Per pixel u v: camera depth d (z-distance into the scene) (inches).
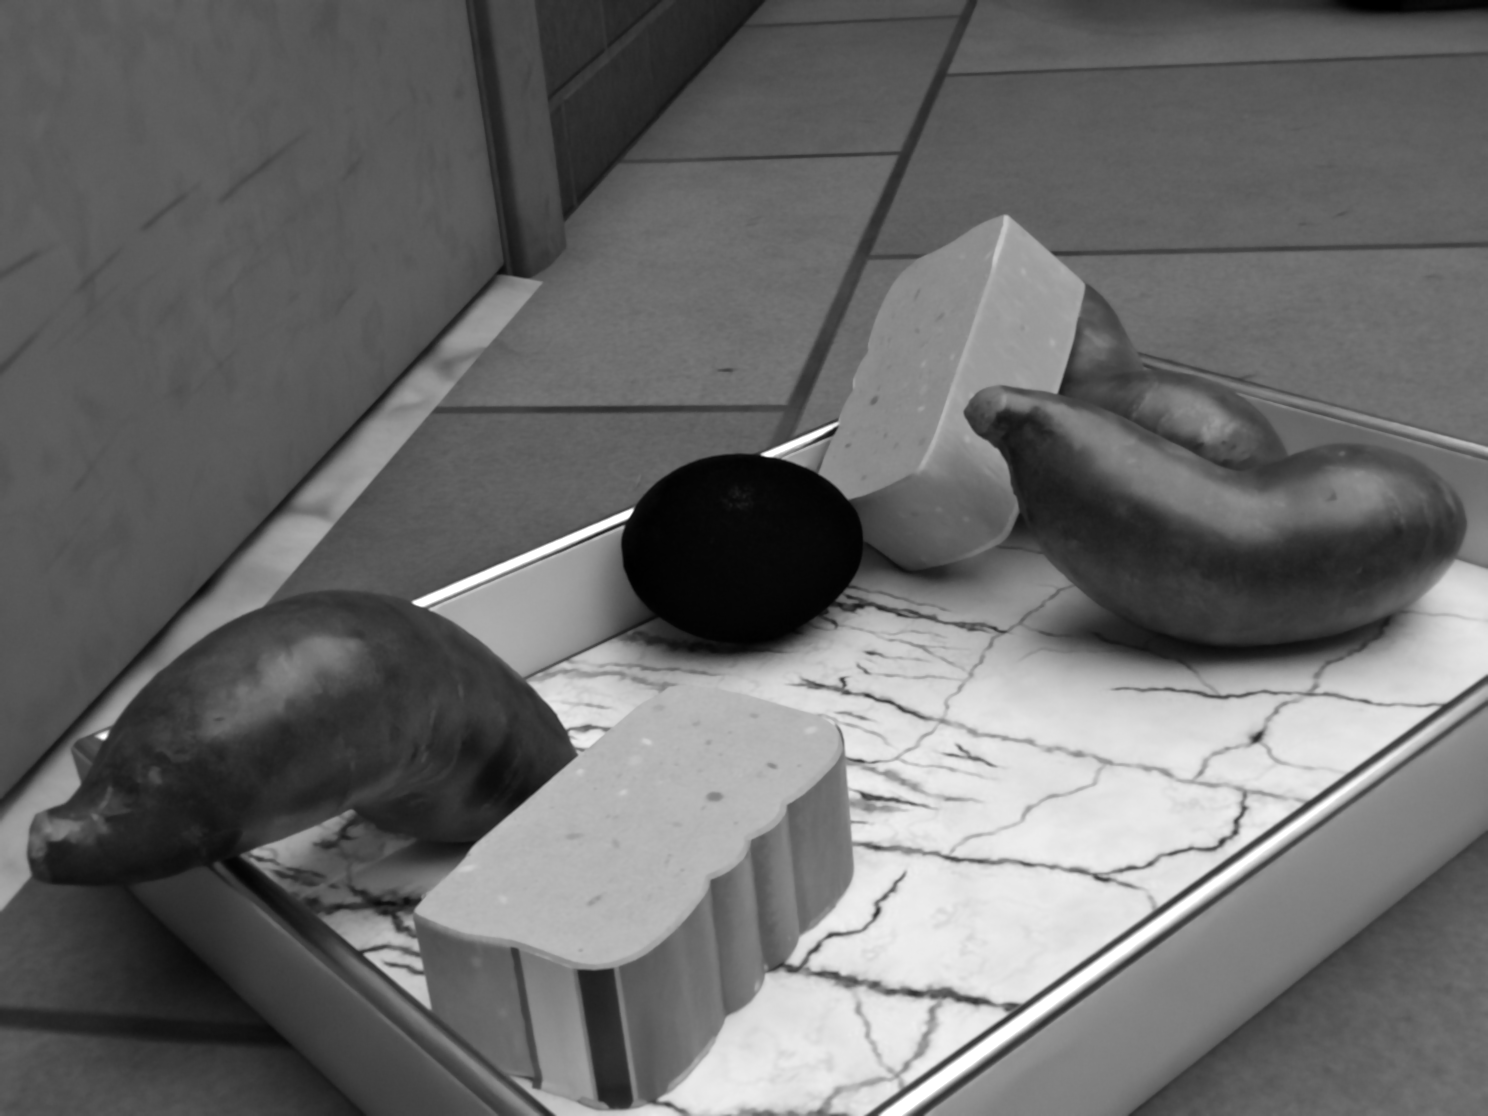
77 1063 20.73
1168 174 47.35
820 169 50.42
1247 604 24.78
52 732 25.87
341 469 34.59
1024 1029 17.13
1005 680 25.94
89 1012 21.49
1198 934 18.53
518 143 42.99
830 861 21.46
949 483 26.89
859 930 21.36
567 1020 18.76
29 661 25.32
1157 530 24.73
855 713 25.50
